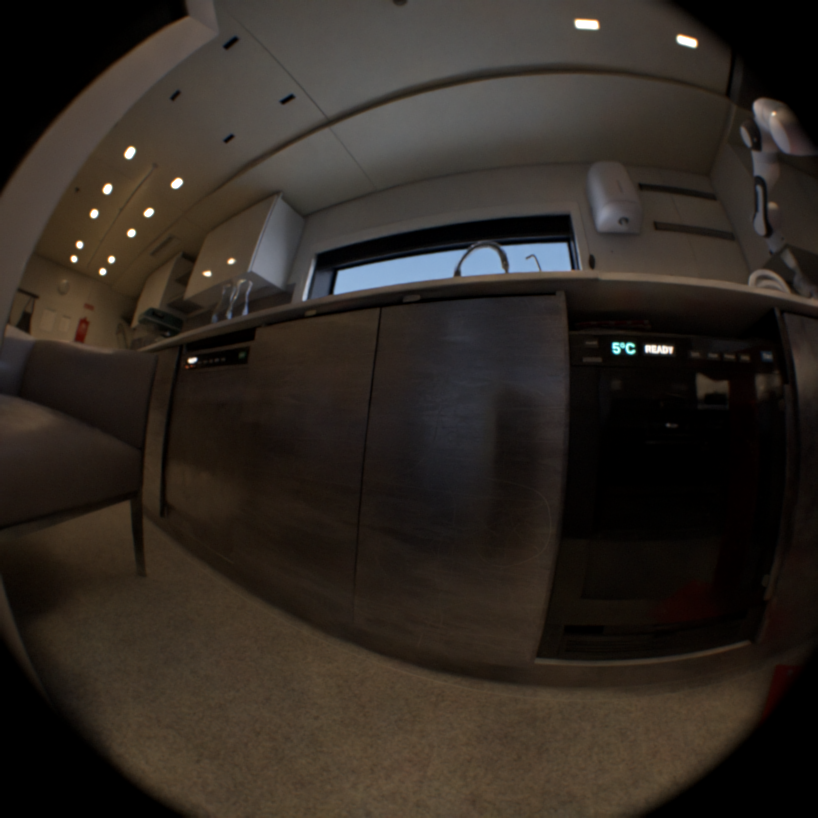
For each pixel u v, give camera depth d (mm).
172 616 531
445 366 665
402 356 709
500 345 627
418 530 622
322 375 789
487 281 649
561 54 678
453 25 642
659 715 256
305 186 1714
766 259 678
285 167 1522
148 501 1124
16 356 405
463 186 1538
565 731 308
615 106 833
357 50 793
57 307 2091
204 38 91
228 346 1024
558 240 1520
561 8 426
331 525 703
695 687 281
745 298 418
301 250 1944
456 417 636
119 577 577
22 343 446
